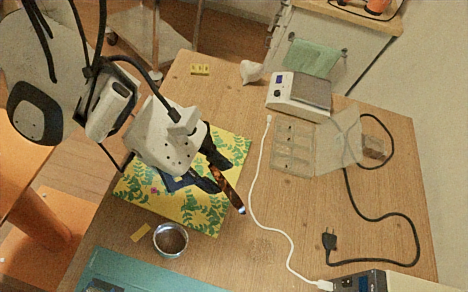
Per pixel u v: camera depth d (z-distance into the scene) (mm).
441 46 737
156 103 362
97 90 315
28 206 797
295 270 488
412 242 539
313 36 1068
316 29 1042
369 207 568
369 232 540
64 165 1383
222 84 700
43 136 363
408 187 604
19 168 609
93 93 316
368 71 1122
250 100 682
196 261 479
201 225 506
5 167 607
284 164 598
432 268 516
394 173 619
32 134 370
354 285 402
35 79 313
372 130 677
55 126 356
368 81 1097
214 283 464
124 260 464
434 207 612
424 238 546
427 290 360
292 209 547
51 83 312
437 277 509
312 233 526
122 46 1871
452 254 535
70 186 1332
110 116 288
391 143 660
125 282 445
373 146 612
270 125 648
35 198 830
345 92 1233
